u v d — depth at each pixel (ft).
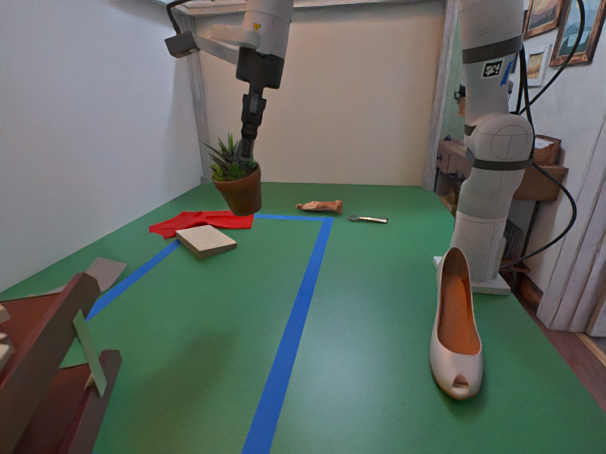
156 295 2.161
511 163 1.818
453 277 1.846
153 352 1.672
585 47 4.933
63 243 2.692
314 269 2.451
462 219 2.079
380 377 1.499
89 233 2.952
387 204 3.900
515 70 7.163
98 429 1.271
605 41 4.574
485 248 2.045
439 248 2.753
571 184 5.146
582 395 1.391
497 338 1.725
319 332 1.793
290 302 2.061
